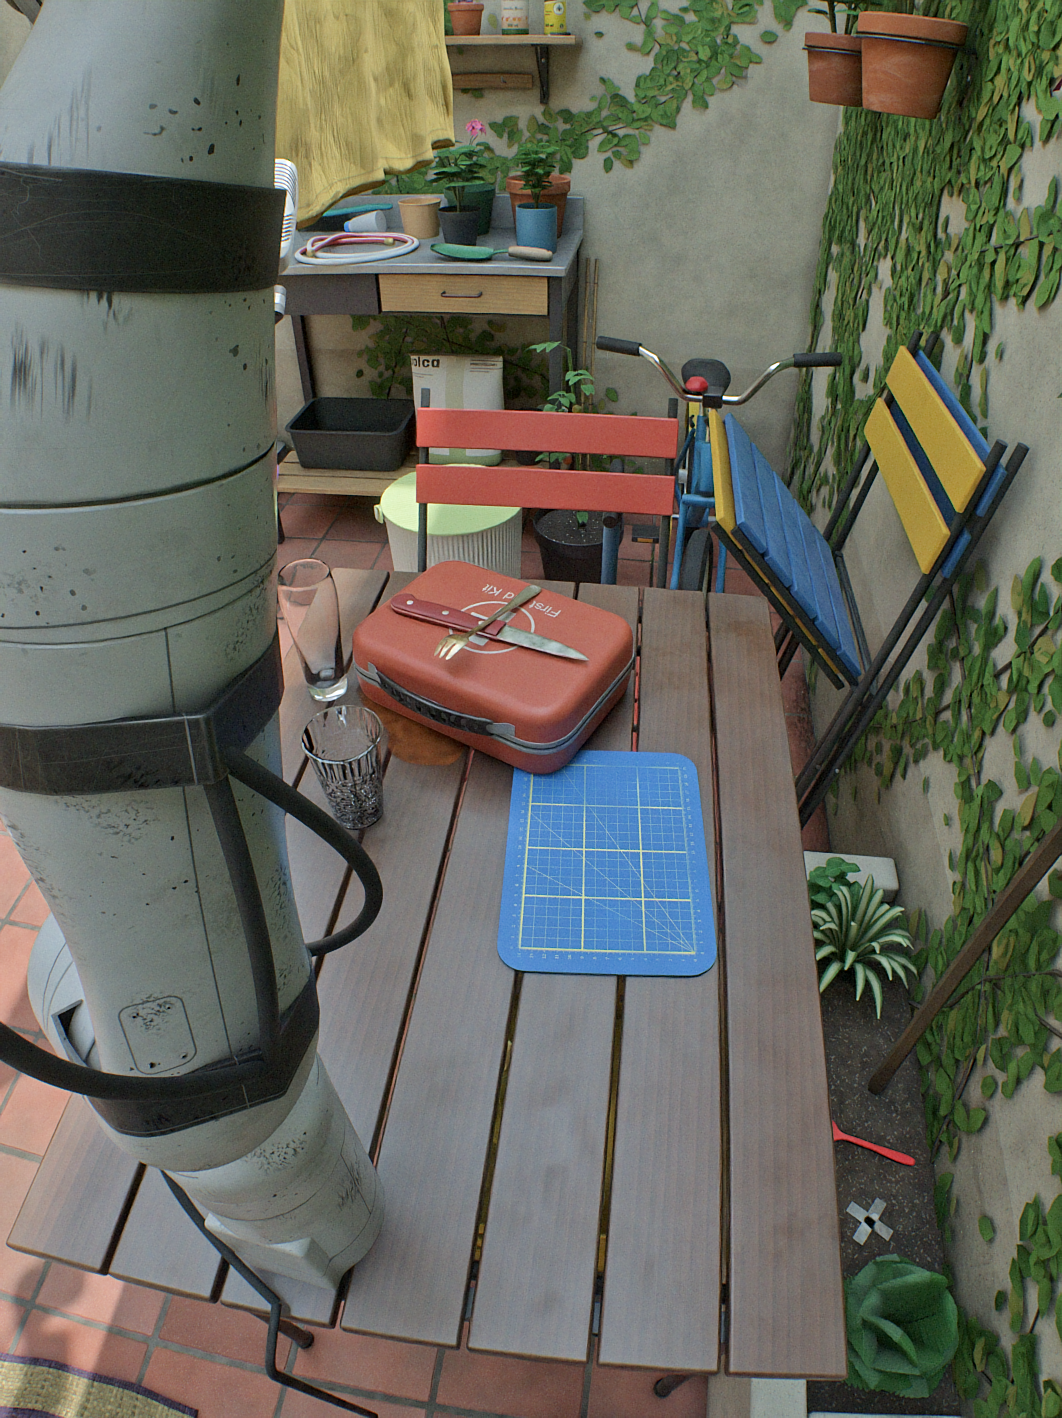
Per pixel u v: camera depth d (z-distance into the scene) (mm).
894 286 1389
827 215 1975
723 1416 820
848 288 1741
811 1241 483
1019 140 844
